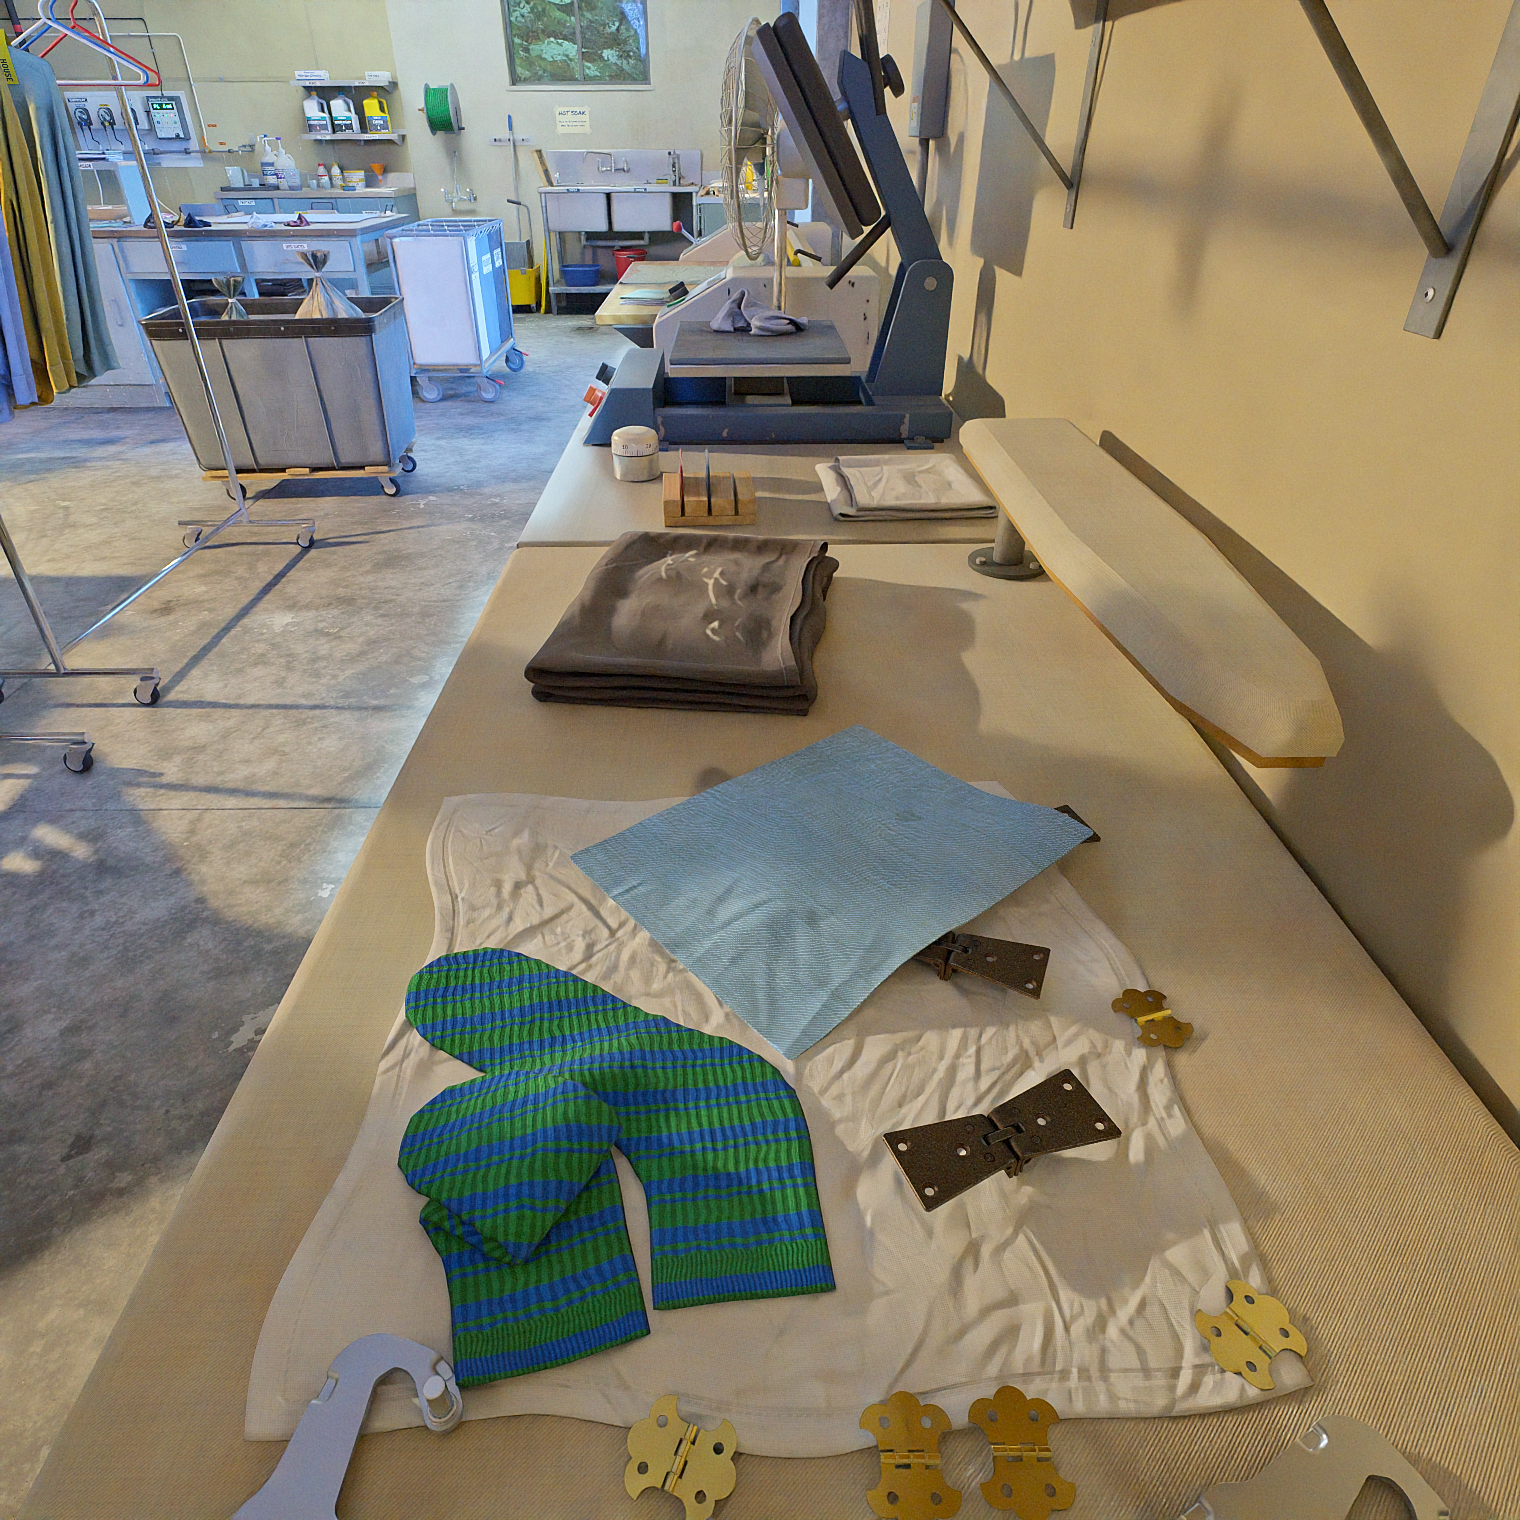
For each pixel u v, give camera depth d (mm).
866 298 2035
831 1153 447
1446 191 516
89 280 2430
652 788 696
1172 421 841
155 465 4412
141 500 3996
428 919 582
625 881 608
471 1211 403
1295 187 654
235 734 2447
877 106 1312
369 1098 475
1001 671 843
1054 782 701
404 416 4051
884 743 743
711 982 535
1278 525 679
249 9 7272
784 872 587
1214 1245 410
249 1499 330
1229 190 741
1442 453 521
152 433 4878
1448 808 519
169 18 7296
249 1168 443
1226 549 751
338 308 3728
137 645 2872
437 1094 476
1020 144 1275
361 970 547
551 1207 404
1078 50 1060
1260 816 669
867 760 723
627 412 1416
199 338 3560
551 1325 379
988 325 1444
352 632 2939
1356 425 593
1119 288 954
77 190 2326
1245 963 549
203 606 3105
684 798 681
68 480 4229
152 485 4164
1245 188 718
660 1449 344
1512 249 473
